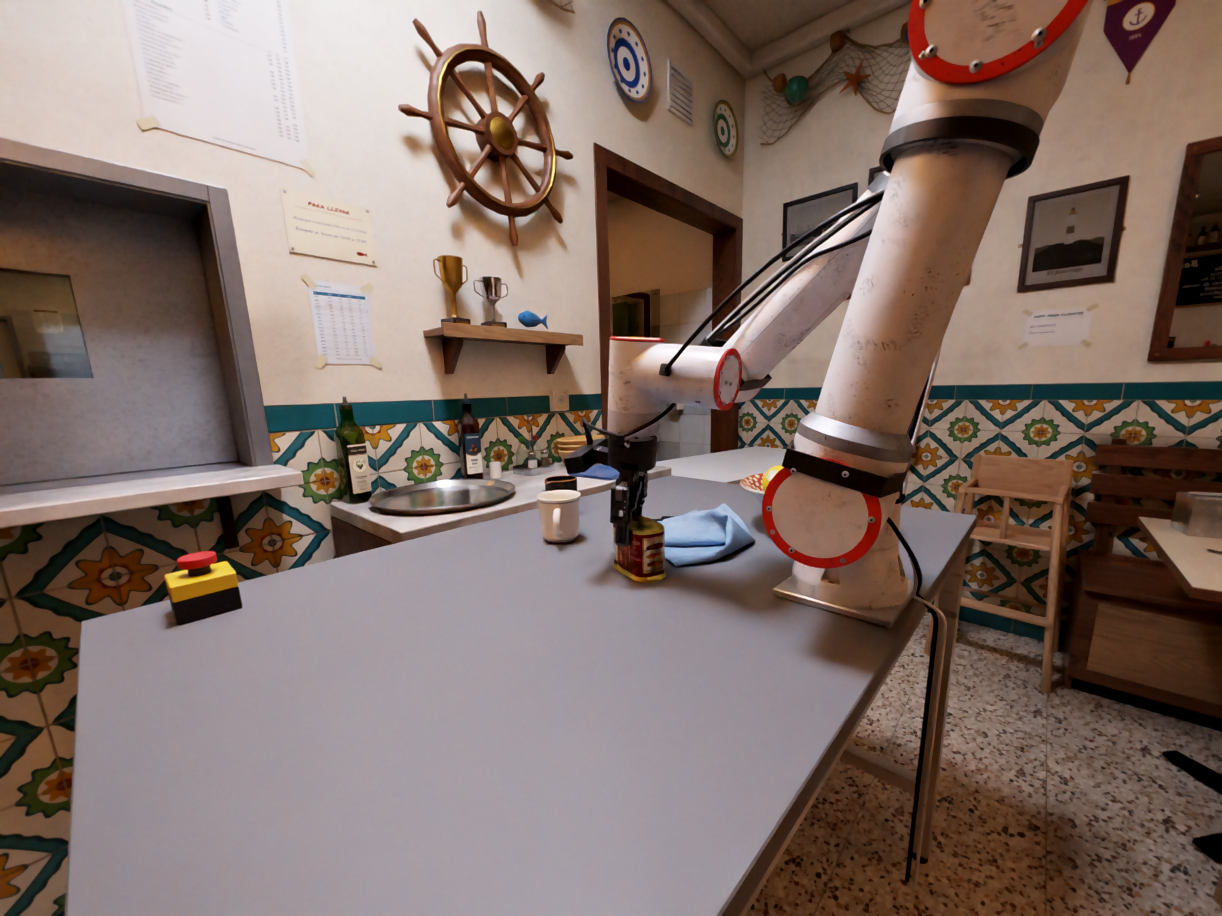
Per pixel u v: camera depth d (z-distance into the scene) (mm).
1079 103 1856
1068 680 1855
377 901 280
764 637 562
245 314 1133
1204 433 1783
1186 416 1805
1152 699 1695
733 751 389
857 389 459
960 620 2404
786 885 1155
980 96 366
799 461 486
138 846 318
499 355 1675
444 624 611
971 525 981
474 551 884
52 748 983
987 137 369
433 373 1503
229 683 496
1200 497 1359
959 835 1272
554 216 1735
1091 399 1966
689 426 3279
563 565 805
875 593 600
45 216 999
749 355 662
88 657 552
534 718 433
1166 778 1437
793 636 563
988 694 1837
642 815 333
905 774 1203
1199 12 1640
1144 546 1934
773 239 2705
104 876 299
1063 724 1670
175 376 1175
